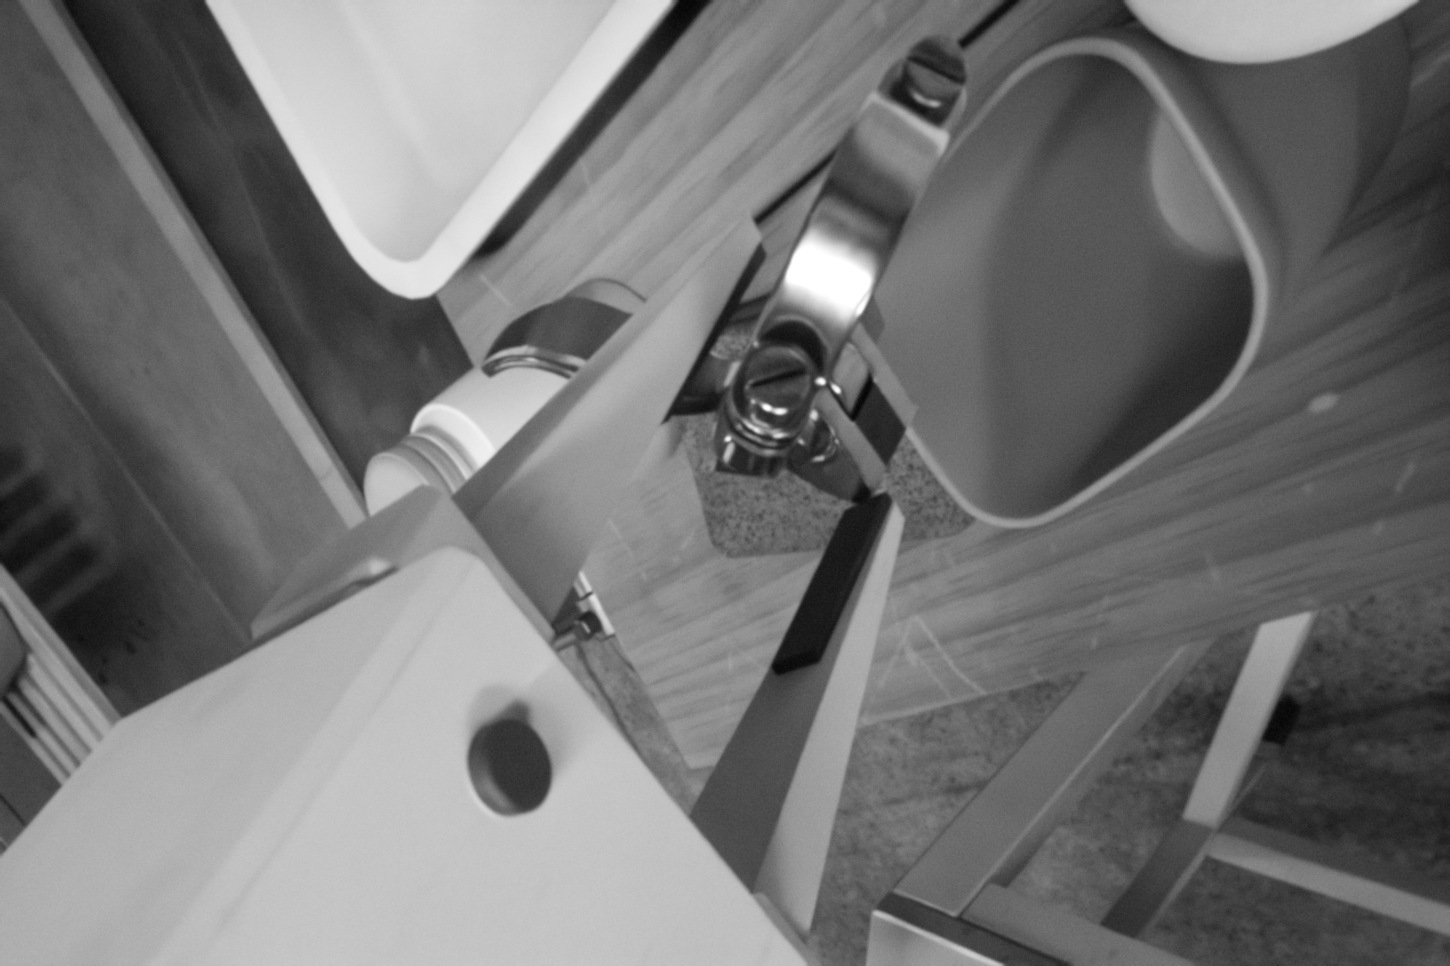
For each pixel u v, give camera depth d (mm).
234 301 425
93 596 948
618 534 450
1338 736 1132
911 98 120
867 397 142
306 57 379
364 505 452
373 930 64
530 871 72
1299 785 1186
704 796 139
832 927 1818
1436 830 1133
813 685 140
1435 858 1151
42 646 734
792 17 302
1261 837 1033
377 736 65
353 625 74
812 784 133
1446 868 1150
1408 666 1058
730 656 451
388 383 470
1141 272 269
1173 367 248
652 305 128
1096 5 262
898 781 1526
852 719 141
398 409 473
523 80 357
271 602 101
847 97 304
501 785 69
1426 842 1146
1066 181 254
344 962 62
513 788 69
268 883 59
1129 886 1009
